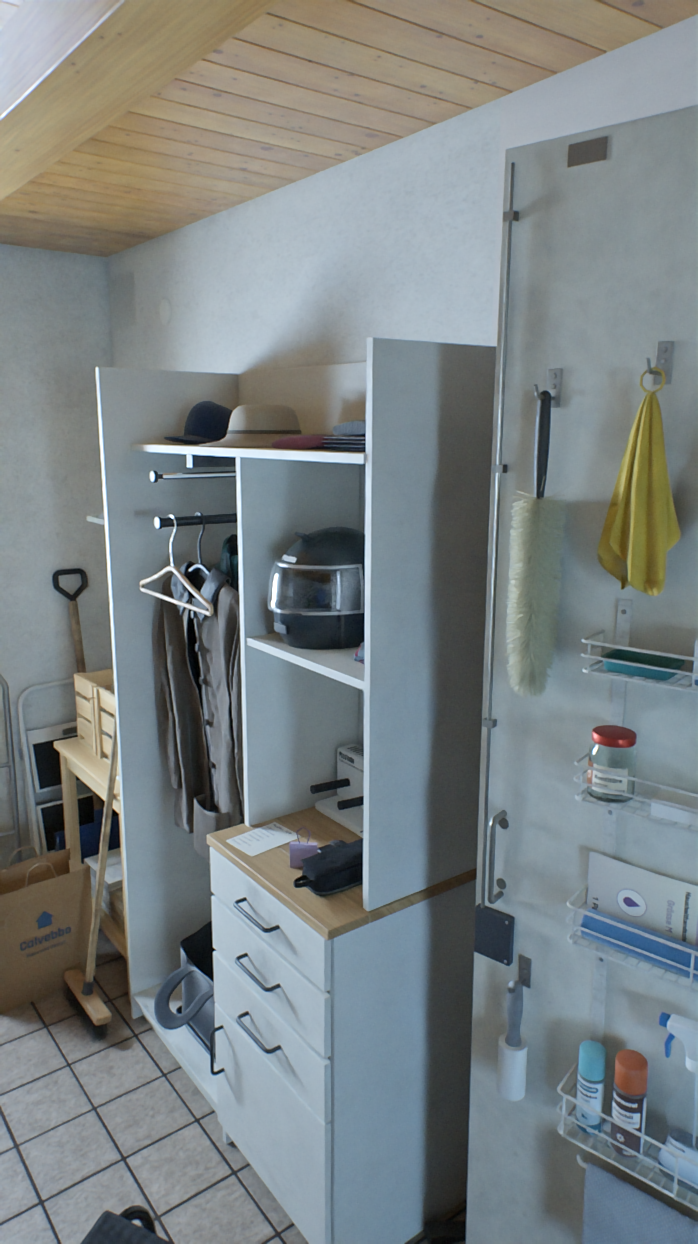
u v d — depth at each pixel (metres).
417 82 1.619
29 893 2.786
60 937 2.883
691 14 1.371
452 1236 2.021
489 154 1.735
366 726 1.702
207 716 2.340
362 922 1.765
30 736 3.380
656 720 1.379
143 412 2.440
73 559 3.391
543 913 1.570
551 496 1.390
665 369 1.281
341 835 2.109
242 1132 2.156
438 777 1.833
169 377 2.467
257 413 2.093
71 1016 2.784
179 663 2.454
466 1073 2.058
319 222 2.202
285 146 1.979
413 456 1.642
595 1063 1.479
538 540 1.392
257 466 1.998
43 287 3.159
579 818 1.493
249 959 2.012
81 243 3.032
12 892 2.749
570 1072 1.546
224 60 1.526
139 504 2.479
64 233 2.880
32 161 1.720
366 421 1.584
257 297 2.476
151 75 1.298
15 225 2.776
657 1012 1.464
